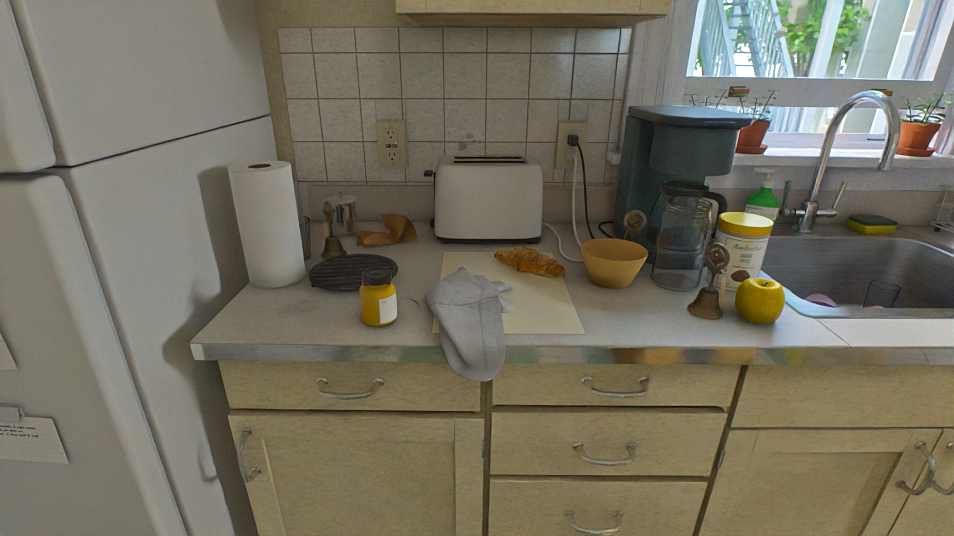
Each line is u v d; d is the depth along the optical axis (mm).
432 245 1160
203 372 898
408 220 1202
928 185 1277
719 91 1249
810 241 1225
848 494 949
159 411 769
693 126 918
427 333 784
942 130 1249
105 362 653
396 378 835
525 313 845
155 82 752
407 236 1189
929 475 860
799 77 1238
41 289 593
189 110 846
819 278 1260
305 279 978
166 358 787
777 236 1224
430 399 853
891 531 981
